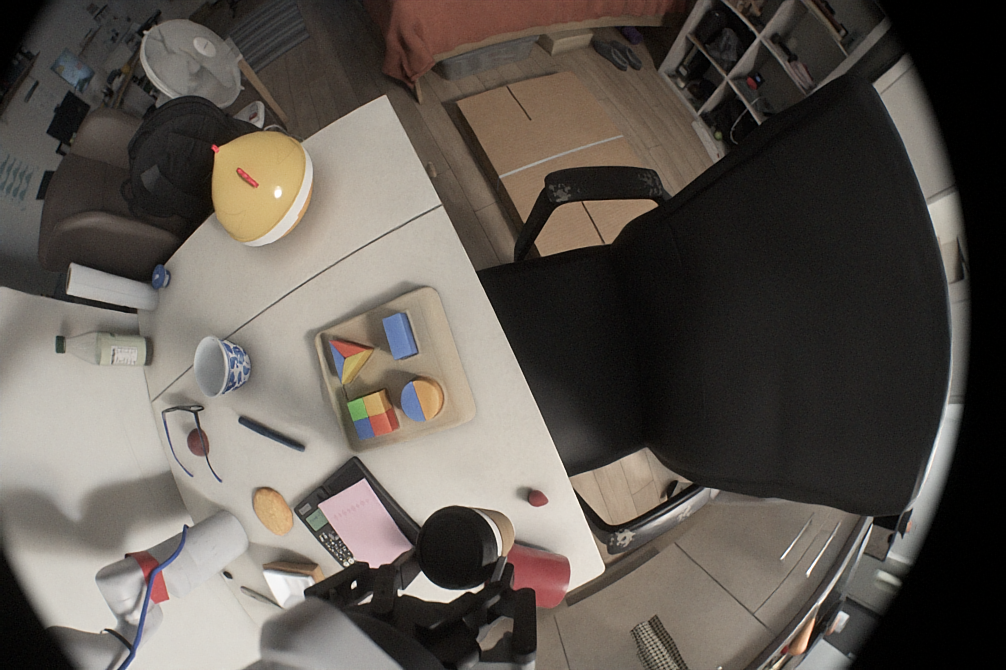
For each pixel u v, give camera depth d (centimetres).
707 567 57.8
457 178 120.6
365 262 40.9
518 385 37.9
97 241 31.4
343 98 131.1
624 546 36.2
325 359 38.1
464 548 16.9
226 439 39.2
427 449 37.6
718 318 34.9
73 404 19.6
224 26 168.9
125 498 24.6
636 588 72.0
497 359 38.4
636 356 61.1
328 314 40.4
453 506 19.7
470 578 15.3
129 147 30.6
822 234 16.1
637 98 122.2
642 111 121.0
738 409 31.7
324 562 36.0
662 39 123.5
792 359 22.7
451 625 9.9
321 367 37.5
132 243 42.4
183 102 40.1
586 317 62.5
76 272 20.2
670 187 115.2
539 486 36.1
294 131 130.8
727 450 32.3
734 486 30.1
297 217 37.2
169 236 53.1
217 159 27.7
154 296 42.2
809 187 16.4
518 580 27.5
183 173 50.9
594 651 53.9
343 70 134.6
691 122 119.2
